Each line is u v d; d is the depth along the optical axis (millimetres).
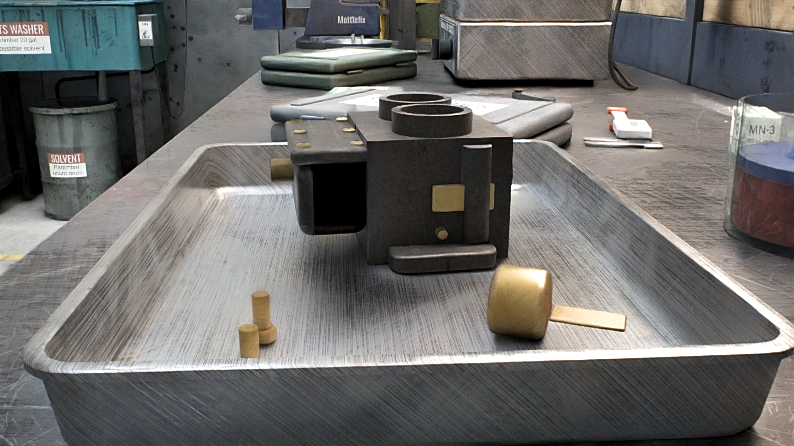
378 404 260
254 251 465
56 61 3335
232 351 339
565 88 1211
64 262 456
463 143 428
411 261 424
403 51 1322
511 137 432
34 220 3643
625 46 1572
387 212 432
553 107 760
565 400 264
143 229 393
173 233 451
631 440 278
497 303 336
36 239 3371
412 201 433
